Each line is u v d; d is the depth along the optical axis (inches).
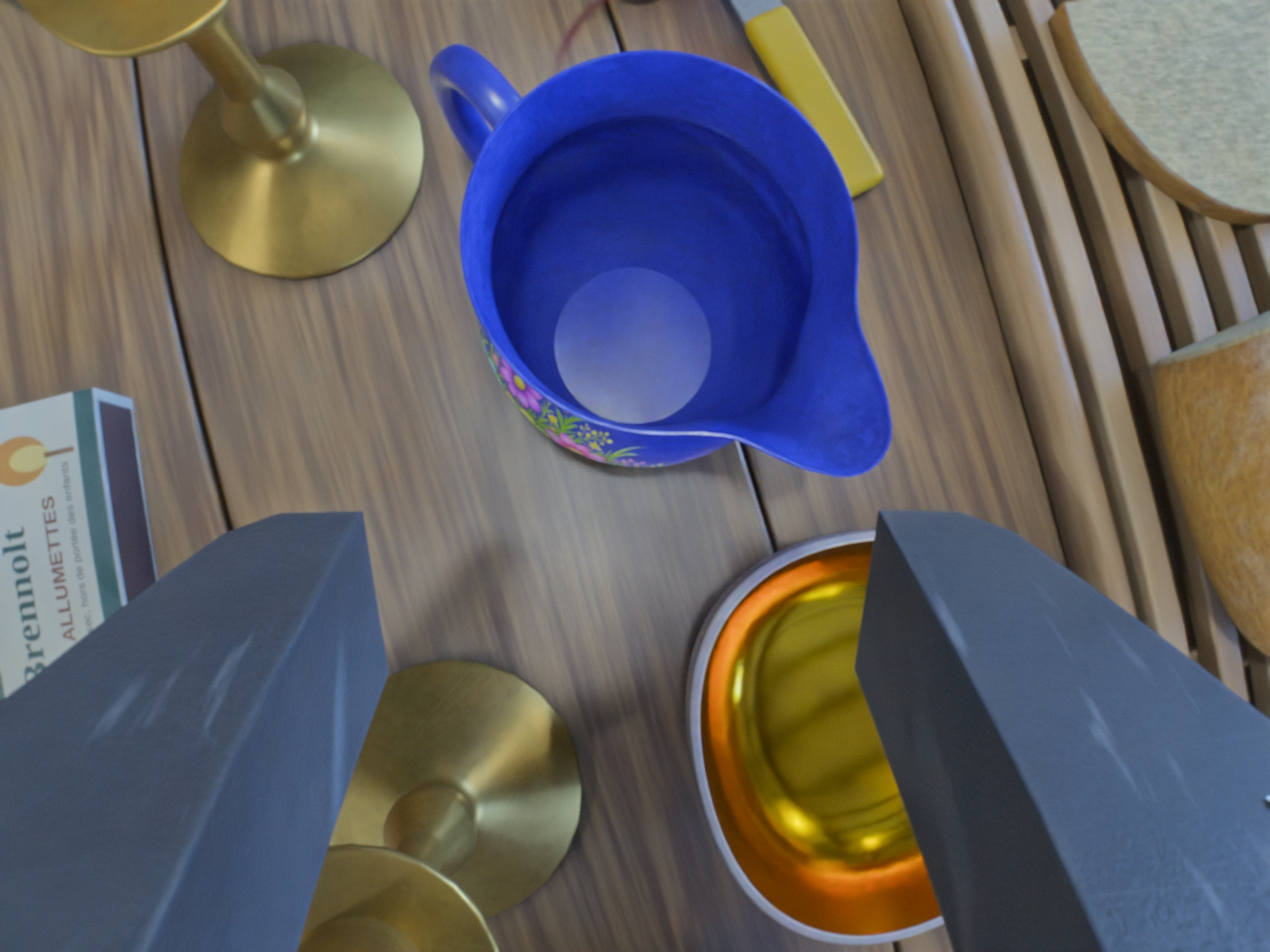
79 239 11.97
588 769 12.15
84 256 11.96
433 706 11.55
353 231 12.01
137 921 2.03
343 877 6.65
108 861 2.19
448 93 9.58
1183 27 12.01
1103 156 12.33
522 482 12.33
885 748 4.02
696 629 12.42
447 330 12.38
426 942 6.70
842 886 11.38
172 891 2.13
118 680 2.90
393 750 11.30
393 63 12.57
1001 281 12.69
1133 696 2.95
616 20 12.96
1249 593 10.47
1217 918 2.09
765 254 11.08
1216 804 2.46
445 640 12.09
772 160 8.85
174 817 2.37
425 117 12.56
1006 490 12.98
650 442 8.89
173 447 11.92
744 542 12.57
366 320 12.29
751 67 13.07
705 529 12.53
